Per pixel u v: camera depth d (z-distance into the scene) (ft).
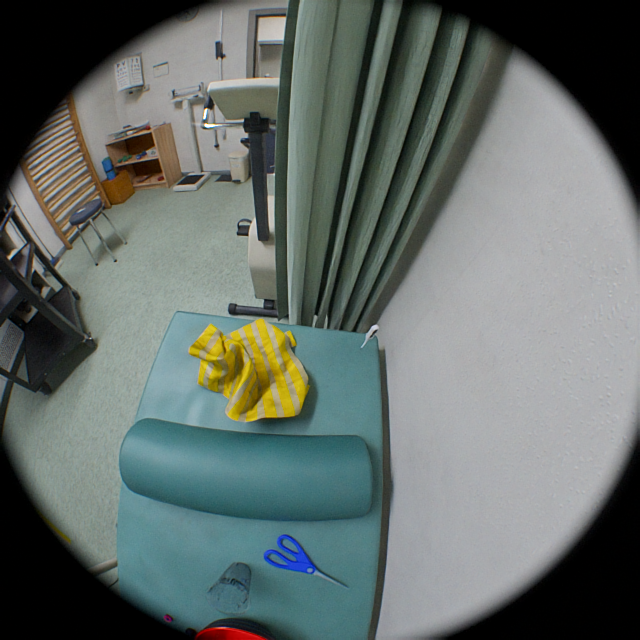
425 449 1.146
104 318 3.709
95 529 1.531
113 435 2.589
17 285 1.335
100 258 4.642
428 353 1.332
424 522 0.909
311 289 2.036
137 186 6.780
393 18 0.335
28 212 2.596
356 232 1.498
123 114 4.537
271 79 1.113
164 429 1.134
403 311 1.804
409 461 1.287
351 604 0.758
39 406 2.265
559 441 0.386
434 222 1.365
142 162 6.688
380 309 2.420
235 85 1.104
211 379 1.420
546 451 0.421
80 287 4.020
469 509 0.653
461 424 0.899
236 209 6.315
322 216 1.376
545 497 0.347
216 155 7.066
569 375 0.412
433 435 1.105
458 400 0.964
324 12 0.350
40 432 2.006
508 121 0.556
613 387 0.247
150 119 5.153
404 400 1.557
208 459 1.028
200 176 7.142
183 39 2.687
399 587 0.795
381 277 1.832
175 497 0.895
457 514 0.707
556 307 0.491
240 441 1.187
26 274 1.569
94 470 2.143
